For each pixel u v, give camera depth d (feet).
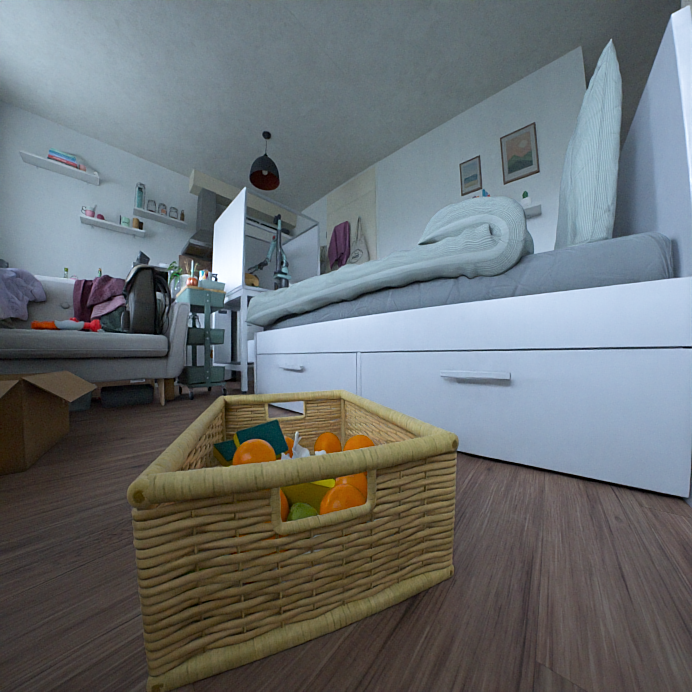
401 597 1.015
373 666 0.780
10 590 0.927
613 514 1.445
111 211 8.131
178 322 5.013
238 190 11.288
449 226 2.500
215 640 0.759
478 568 1.171
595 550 1.186
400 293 3.223
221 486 0.753
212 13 4.867
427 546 1.099
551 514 1.523
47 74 5.514
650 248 1.615
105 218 8.003
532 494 1.779
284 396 2.432
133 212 8.519
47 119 6.686
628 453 1.644
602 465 1.752
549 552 1.216
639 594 0.920
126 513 1.550
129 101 6.578
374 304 3.514
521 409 2.178
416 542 1.088
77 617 0.861
